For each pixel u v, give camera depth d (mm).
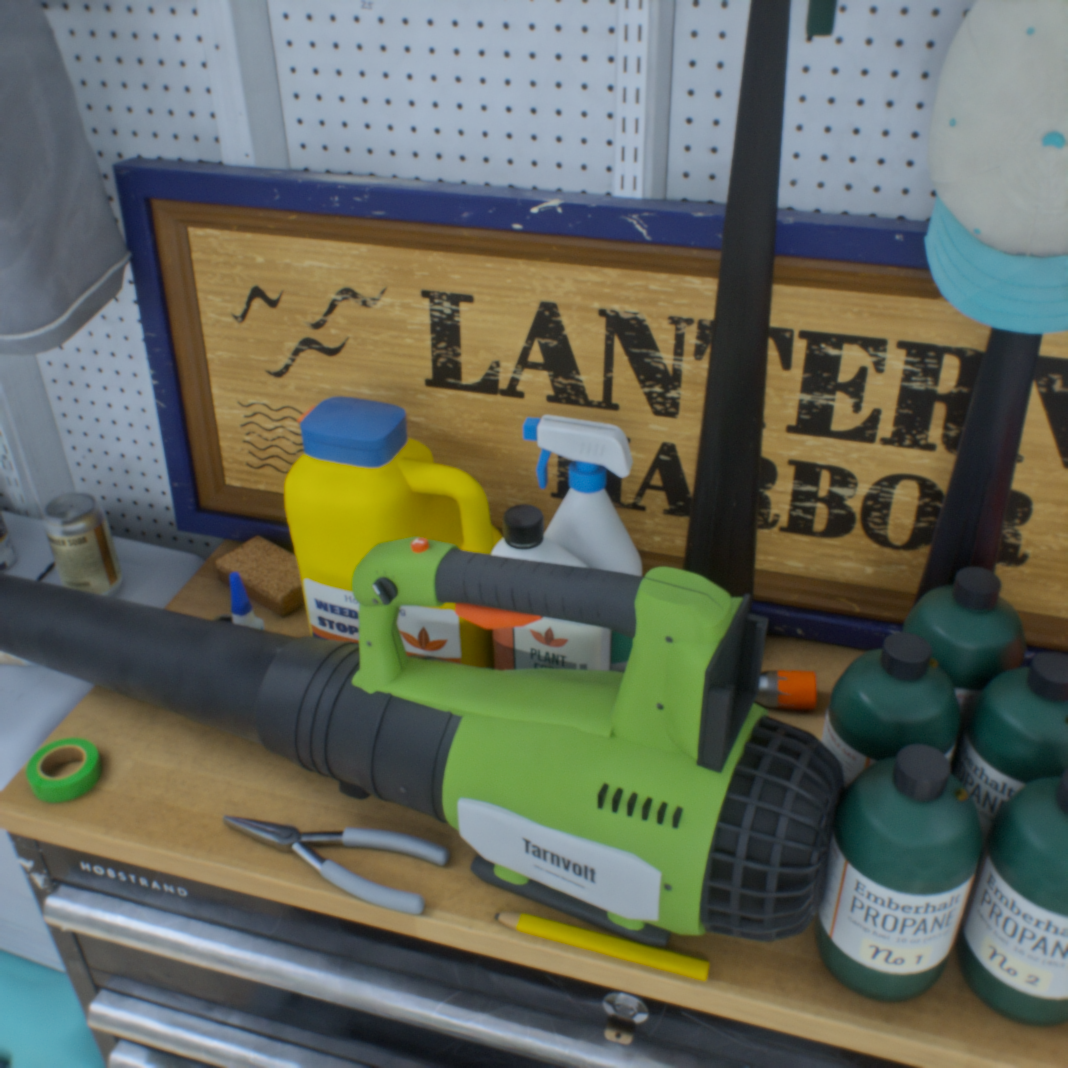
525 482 1205
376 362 1187
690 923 804
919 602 958
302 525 1040
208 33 1086
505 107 1113
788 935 799
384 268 1132
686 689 741
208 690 991
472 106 1122
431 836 976
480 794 853
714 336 974
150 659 1024
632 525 1192
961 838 753
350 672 941
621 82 986
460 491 1019
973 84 738
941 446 1054
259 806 1007
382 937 952
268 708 958
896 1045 822
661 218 1002
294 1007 1059
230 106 1122
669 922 812
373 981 968
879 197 1057
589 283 1077
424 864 952
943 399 1032
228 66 1099
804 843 770
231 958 994
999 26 725
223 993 1084
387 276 1135
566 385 1136
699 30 1023
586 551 1053
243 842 975
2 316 1063
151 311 1210
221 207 1136
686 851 770
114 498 1579
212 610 1235
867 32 984
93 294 1139
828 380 1054
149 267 1184
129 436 1505
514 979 929
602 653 1033
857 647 1157
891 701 850
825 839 790
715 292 1045
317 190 1086
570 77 1079
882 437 1066
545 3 1049
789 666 1144
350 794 1013
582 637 1005
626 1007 902
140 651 1030
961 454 941
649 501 1172
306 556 1063
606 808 795
